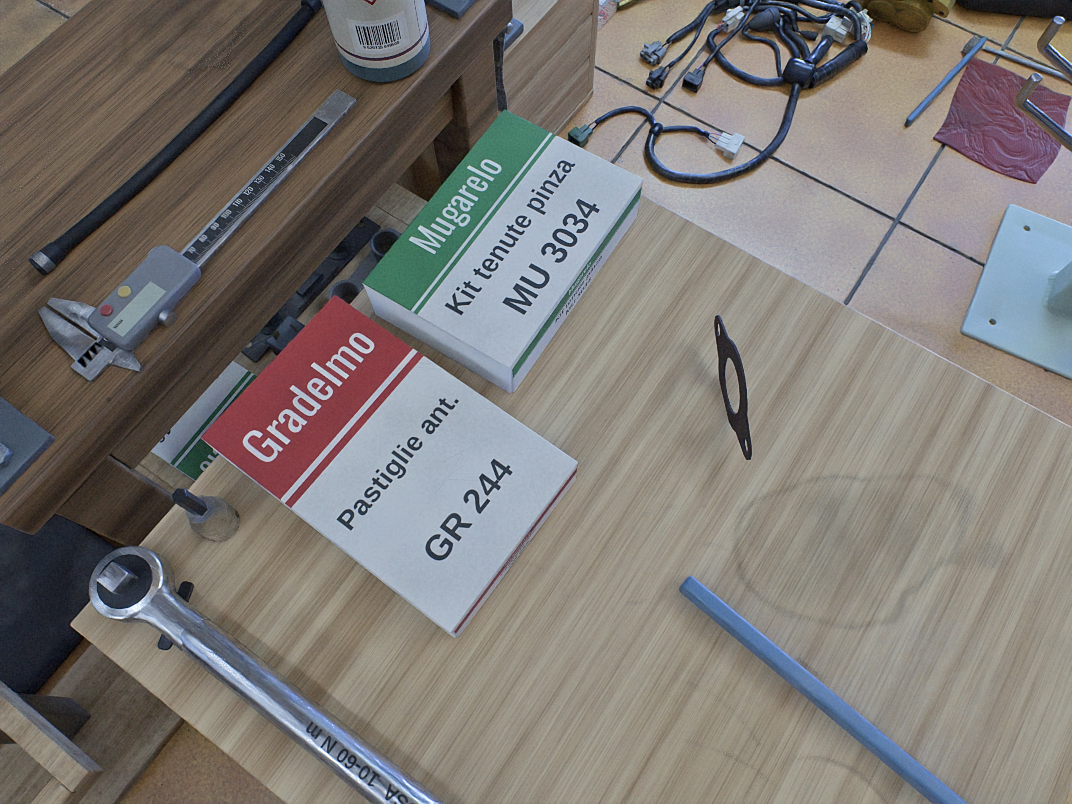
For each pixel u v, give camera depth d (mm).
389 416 380
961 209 1021
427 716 353
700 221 1017
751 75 1093
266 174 506
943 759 345
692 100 1090
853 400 407
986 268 983
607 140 1066
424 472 369
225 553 380
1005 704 353
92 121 527
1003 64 1109
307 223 516
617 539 381
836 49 1122
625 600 371
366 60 516
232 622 368
